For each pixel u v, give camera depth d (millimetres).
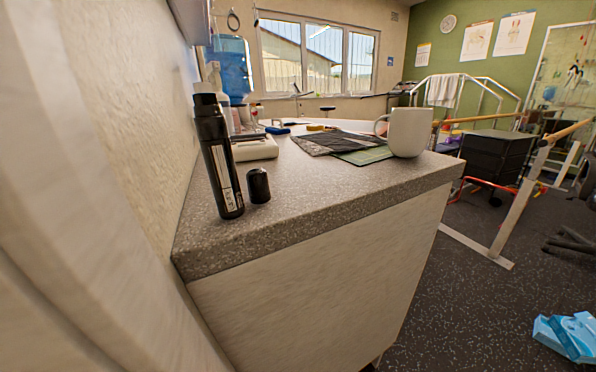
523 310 848
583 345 589
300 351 333
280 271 227
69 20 82
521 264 1106
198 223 199
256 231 190
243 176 319
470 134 1890
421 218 364
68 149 58
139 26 194
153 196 156
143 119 168
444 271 1107
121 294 71
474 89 3069
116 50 133
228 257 185
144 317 81
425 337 788
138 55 180
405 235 356
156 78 233
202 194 261
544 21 2130
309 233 227
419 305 926
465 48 3035
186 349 109
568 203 1711
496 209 1689
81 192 61
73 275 53
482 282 1019
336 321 354
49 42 54
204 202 240
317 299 291
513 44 2479
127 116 137
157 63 249
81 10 92
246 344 250
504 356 685
